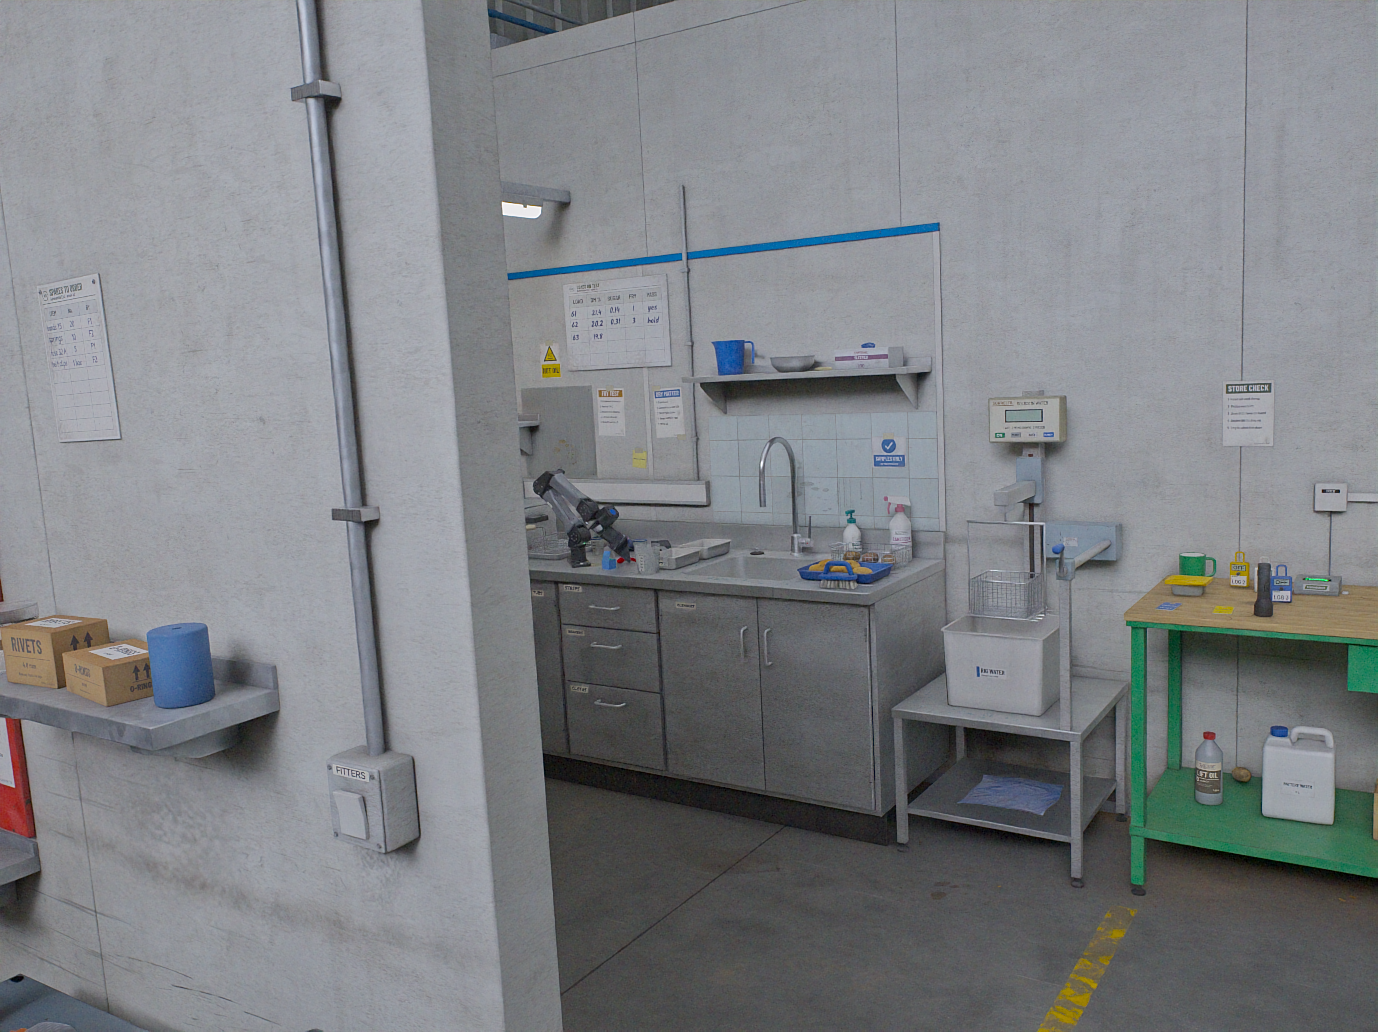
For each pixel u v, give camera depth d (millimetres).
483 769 1245
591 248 5011
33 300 1606
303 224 1275
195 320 1408
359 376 1260
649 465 4998
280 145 1277
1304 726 3435
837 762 3920
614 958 3277
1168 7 3631
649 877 3783
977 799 3902
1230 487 3734
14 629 1503
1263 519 3694
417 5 1136
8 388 1679
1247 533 3726
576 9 6667
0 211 1620
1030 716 3658
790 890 3637
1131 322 3828
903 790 3841
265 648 1427
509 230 5251
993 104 3974
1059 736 3513
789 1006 2987
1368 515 3531
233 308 1364
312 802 1419
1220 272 3659
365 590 1279
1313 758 3376
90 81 1456
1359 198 3424
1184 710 3915
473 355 1211
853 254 4334
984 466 4178
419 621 1264
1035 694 3641
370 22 1174
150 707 1368
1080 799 3512
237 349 1371
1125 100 3740
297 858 1454
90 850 1743
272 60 1264
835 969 3155
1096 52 3767
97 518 1597
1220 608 3350
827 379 4469
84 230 1512
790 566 4462
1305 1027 2780
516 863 1294
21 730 1808
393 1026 1395
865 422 4405
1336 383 3527
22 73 1539
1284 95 3492
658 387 4914
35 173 1557
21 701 1441
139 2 1378
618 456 5087
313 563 1351
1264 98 3522
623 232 4905
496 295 1237
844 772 3910
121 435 1534
